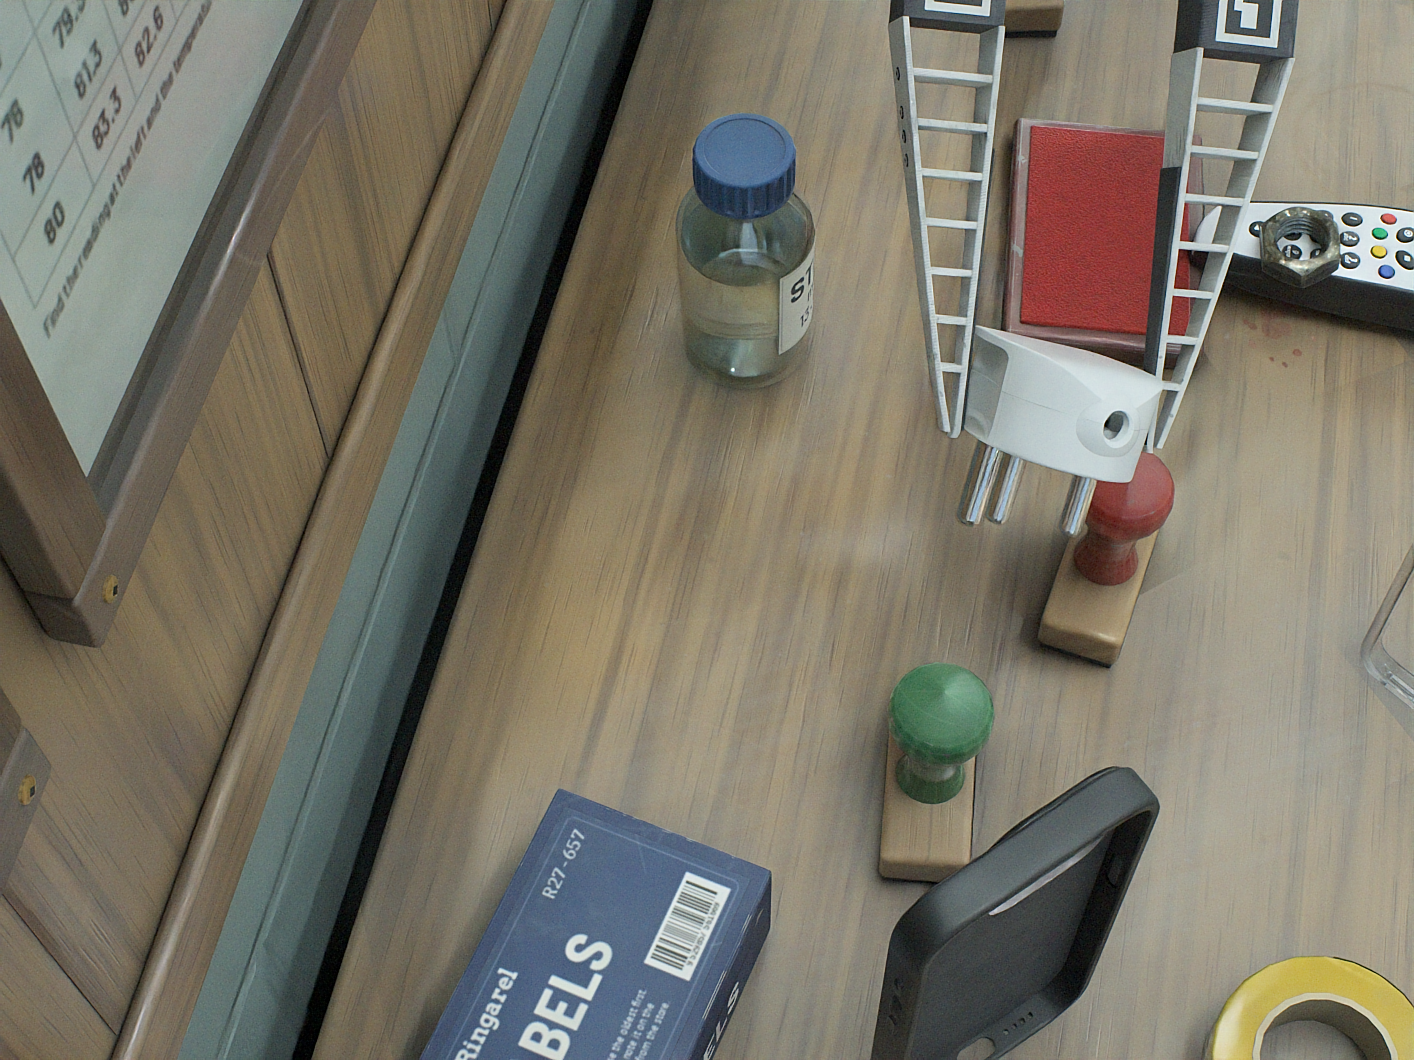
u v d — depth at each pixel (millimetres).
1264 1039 621
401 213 560
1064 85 830
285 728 519
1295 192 798
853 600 705
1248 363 755
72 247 361
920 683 609
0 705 345
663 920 598
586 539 721
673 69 839
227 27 411
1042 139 797
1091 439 538
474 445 781
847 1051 622
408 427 689
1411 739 673
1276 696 682
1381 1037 602
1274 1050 619
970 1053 621
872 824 662
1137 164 789
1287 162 806
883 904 647
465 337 741
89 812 420
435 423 721
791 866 655
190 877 474
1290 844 654
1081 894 567
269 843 618
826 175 807
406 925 647
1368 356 755
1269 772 668
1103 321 749
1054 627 677
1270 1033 621
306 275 494
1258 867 650
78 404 375
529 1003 585
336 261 514
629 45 931
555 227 850
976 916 483
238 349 458
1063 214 776
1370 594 702
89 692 410
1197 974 632
